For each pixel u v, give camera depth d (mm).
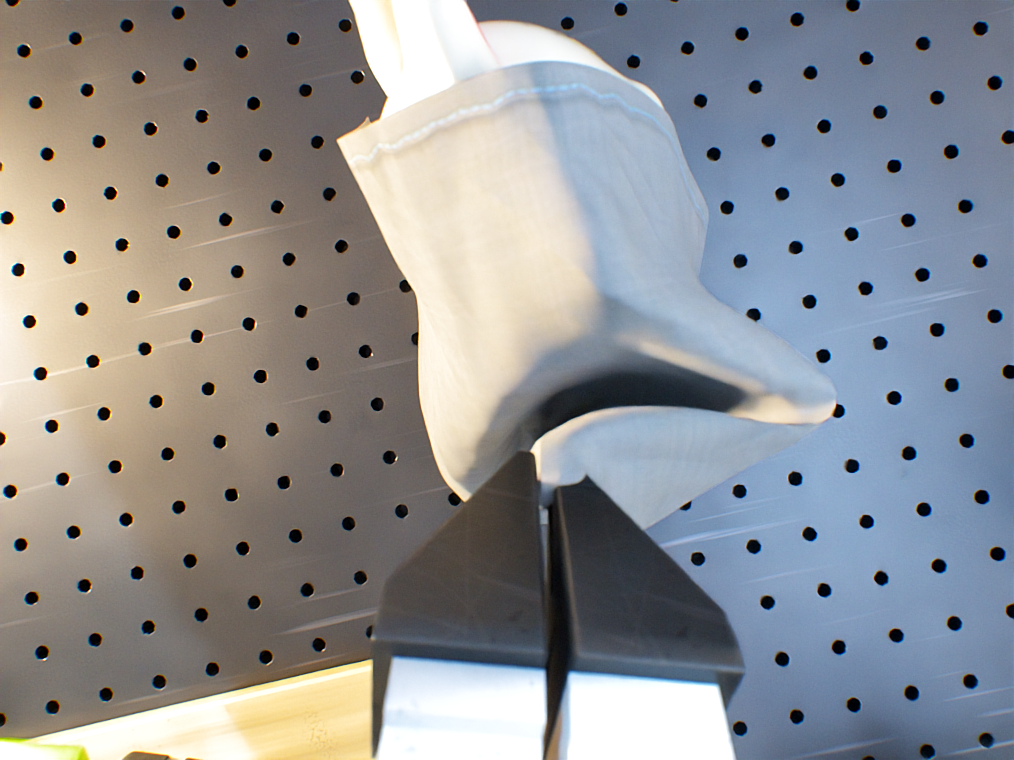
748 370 163
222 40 354
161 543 347
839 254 336
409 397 344
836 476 333
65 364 352
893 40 338
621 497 177
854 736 329
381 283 346
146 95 355
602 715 107
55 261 354
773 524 334
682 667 110
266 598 344
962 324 333
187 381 349
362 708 328
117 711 345
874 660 330
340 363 346
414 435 343
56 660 347
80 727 343
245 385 348
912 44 338
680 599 123
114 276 352
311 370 346
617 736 104
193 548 346
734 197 339
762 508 334
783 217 338
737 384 174
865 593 331
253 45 353
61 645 348
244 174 351
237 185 351
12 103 358
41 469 351
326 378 346
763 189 339
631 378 210
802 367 169
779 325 336
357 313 346
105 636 347
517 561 127
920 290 334
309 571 343
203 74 354
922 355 333
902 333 334
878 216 336
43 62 358
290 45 352
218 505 346
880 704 329
